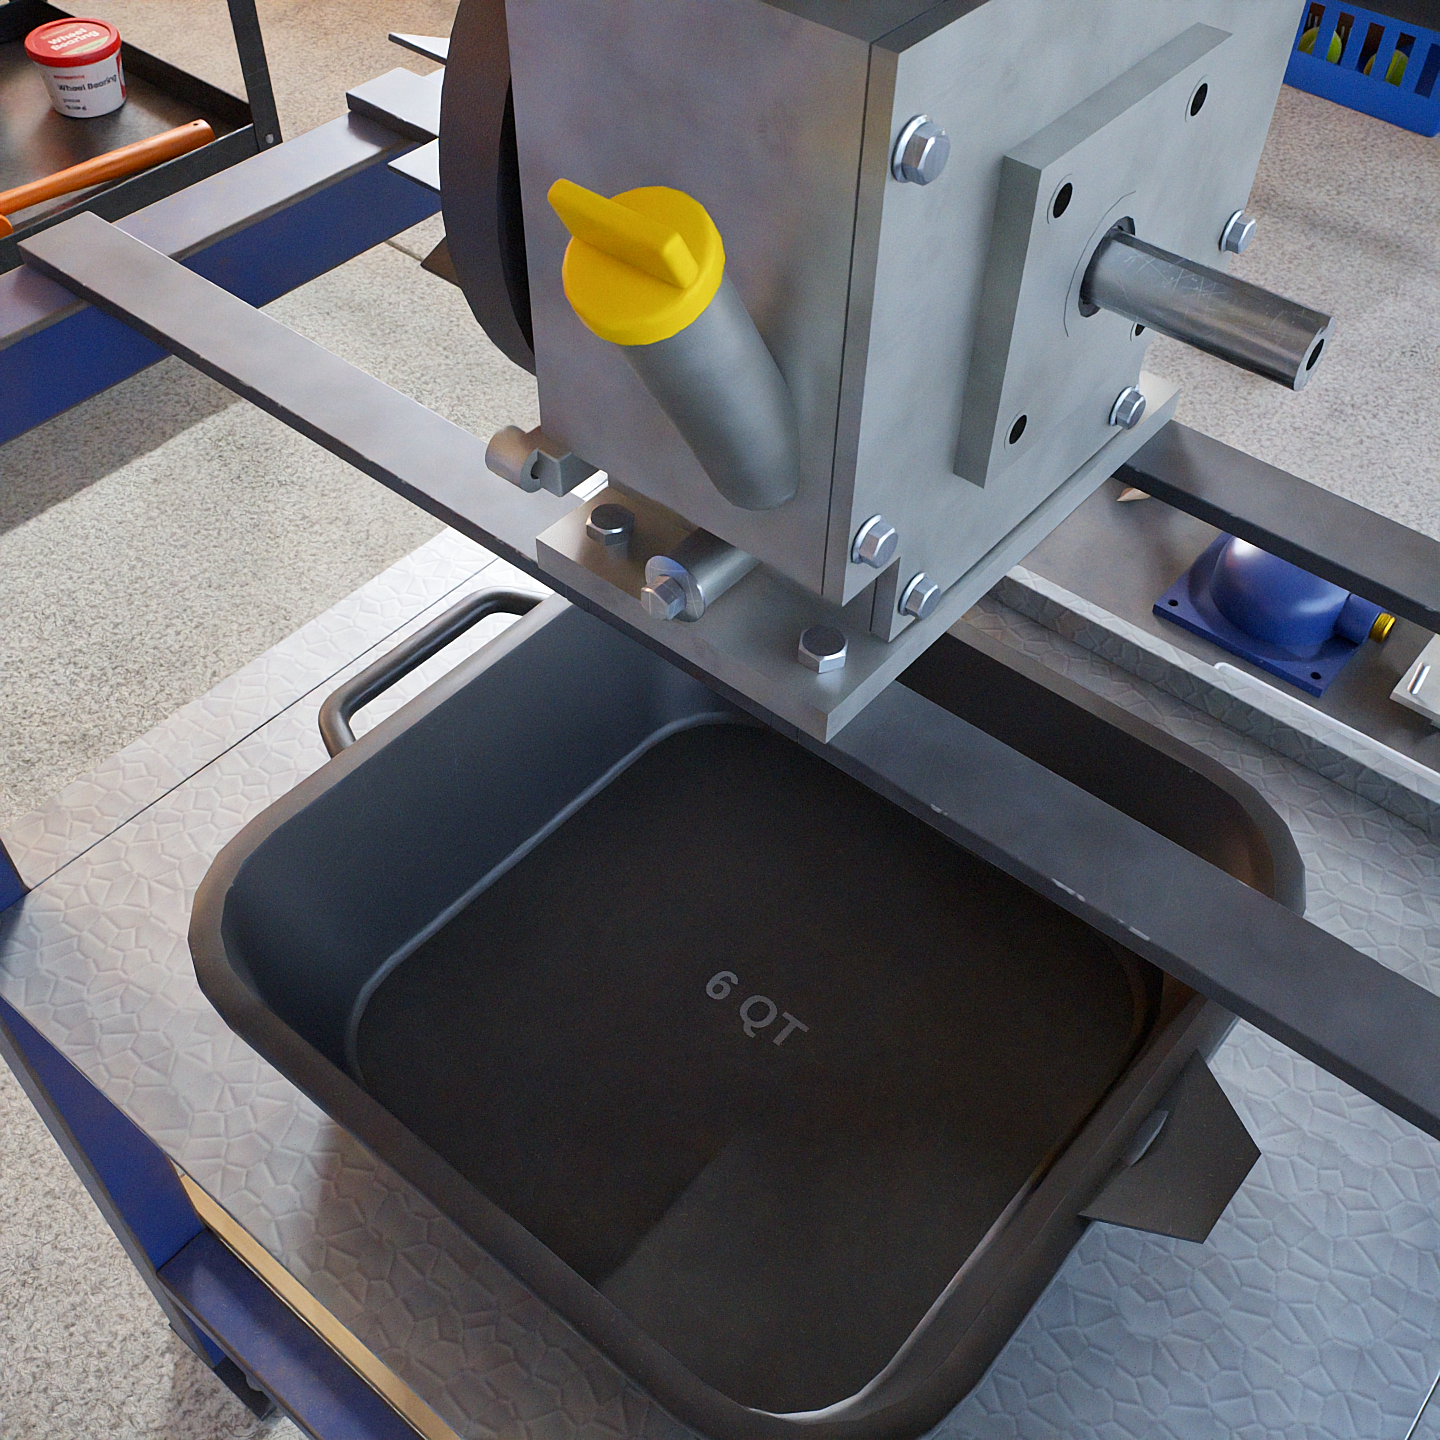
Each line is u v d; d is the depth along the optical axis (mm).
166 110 1985
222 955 572
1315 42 2312
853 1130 636
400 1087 645
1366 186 2182
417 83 684
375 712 788
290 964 626
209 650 1537
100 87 1945
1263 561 1345
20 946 691
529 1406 565
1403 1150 640
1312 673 1332
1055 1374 577
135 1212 905
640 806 746
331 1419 896
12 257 1716
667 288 308
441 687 664
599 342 406
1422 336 1941
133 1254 962
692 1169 623
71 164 1892
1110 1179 520
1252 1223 617
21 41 2102
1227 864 638
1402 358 1909
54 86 1935
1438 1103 364
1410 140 2273
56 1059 783
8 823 1390
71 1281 1118
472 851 702
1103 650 821
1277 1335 588
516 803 714
